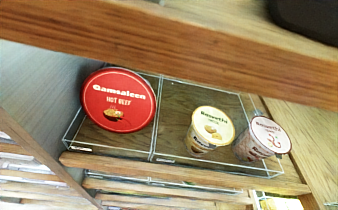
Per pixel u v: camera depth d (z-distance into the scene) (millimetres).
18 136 210
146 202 686
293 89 120
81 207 1145
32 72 189
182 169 328
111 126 346
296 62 102
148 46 100
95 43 101
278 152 295
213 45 97
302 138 494
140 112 328
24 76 178
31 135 208
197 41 95
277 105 583
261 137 310
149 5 90
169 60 107
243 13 179
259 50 97
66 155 296
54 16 89
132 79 290
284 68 106
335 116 624
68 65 265
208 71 112
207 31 90
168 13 88
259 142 301
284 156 429
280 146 306
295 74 109
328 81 112
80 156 300
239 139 367
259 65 106
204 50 100
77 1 82
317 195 360
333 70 105
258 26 157
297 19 161
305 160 436
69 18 89
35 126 212
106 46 102
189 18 90
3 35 100
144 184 501
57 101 253
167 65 110
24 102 185
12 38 101
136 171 316
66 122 296
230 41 94
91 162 297
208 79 118
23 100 183
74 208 1141
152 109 325
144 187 485
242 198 530
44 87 215
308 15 156
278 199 482
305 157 444
